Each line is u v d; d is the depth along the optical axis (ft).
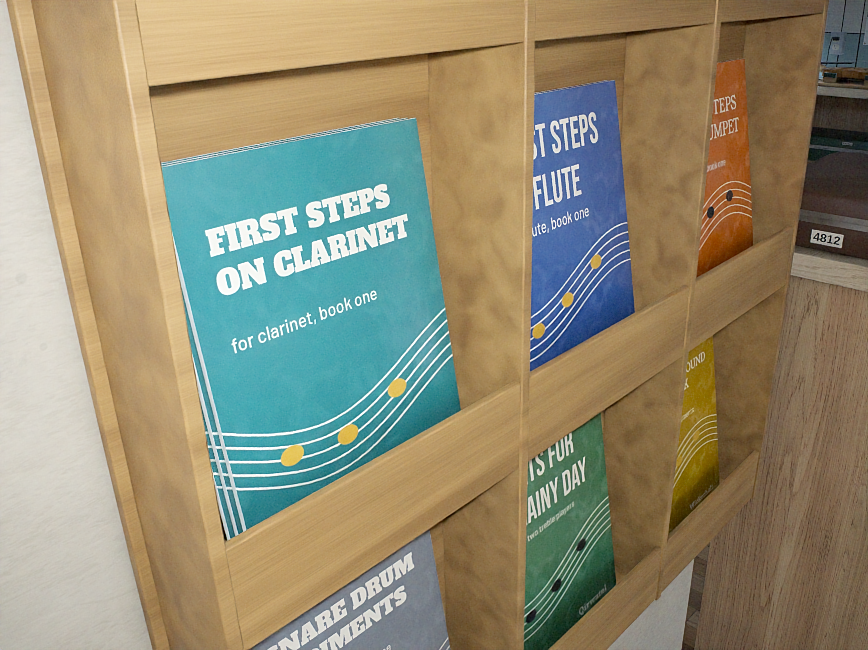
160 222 1.324
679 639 5.095
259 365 1.813
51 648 1.795
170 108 1.637
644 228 2.980
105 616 1.881
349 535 1.890
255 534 1.670
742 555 5.077
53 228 1.564
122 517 1.824
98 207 1.442
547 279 2.581
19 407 1.604
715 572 5.271
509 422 2.269
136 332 1.495
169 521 1.691
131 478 1.780
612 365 2.636
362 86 1.991
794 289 4.306
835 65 13.748
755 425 4.033
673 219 2.883
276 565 1.738
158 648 1.974
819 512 4.602
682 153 2.778
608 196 2.785
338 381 1.982
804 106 3.388
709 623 5.439
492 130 2.044
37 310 1.582
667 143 2.806
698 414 3.896
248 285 1.772
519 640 2.650
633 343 2.706
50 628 1.780
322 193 1.890
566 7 1.975
